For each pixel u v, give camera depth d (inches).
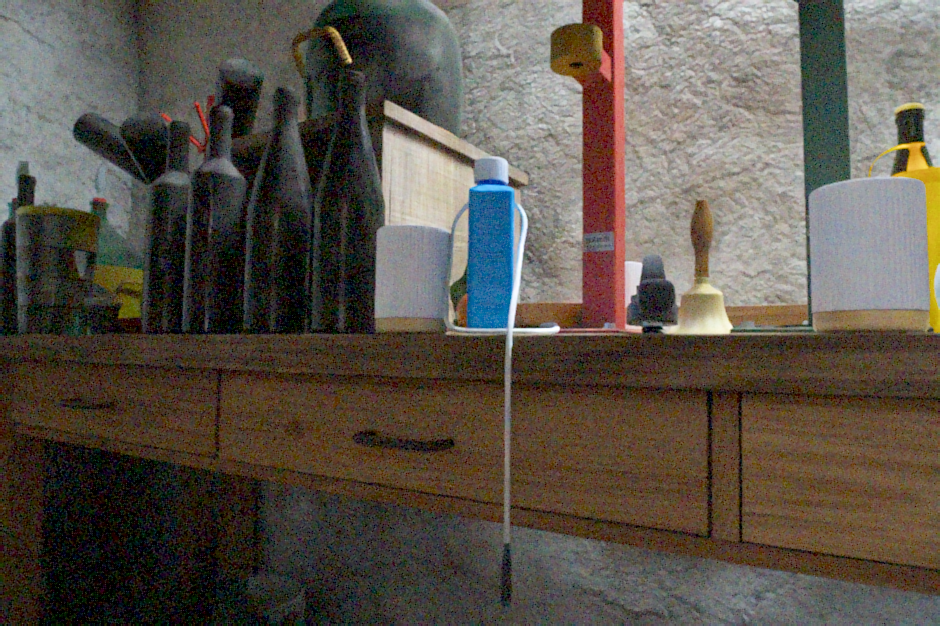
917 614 33.74
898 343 15.01
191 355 29.53
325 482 26.87
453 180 37.02
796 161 38.62
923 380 14.69
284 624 47.99
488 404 22.72
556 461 21.20
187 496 61.75
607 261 30.16
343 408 26.37
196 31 72.61
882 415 16.39
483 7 51.43
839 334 15.71
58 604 53.91
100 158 74.40
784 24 39.02
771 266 38.88
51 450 69.14
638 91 44.14
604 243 30.28
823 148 25.53
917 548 15.79
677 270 42.10
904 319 16.37
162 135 39.70
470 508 23.03
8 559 42.11
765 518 17.72
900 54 35.90
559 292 46.26
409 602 51.49
